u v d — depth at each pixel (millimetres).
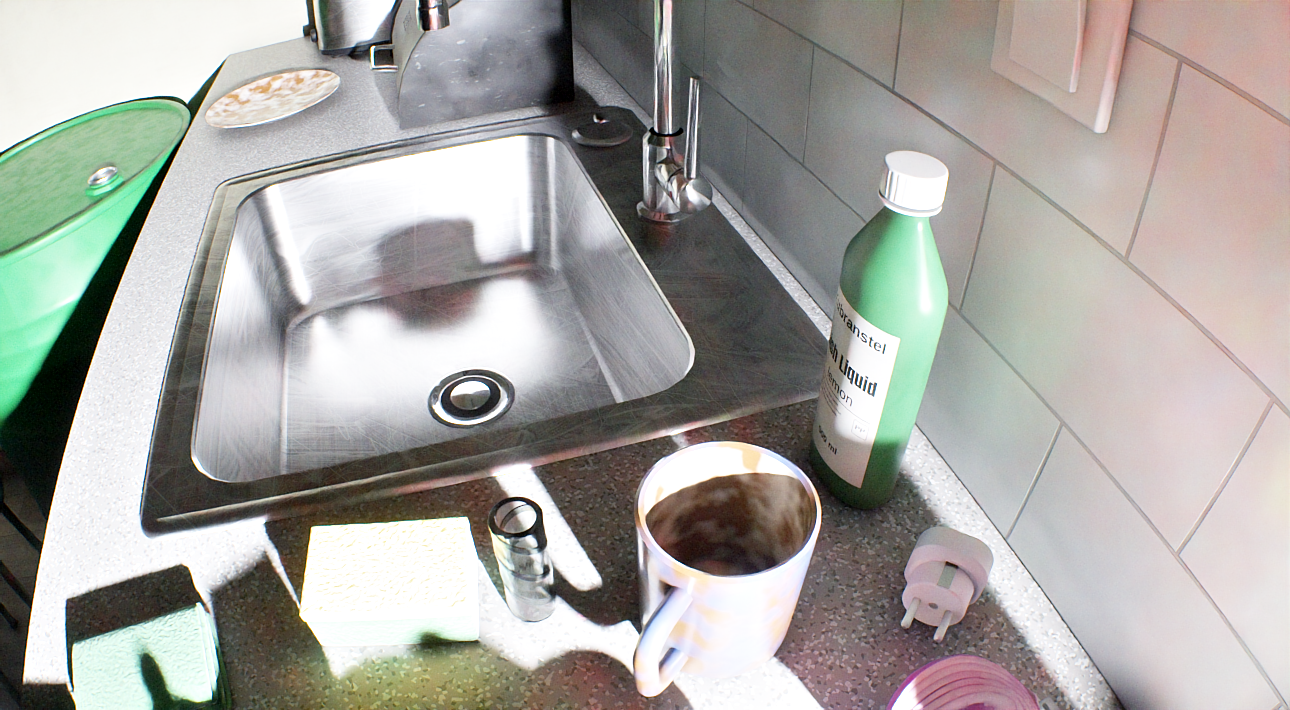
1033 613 386
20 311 815
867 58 470
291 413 764
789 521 370
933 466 480
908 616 366
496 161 889
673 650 355
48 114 1180
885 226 369
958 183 415
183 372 550
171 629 352
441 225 909
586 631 393
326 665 367
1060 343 359
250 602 394
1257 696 233
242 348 676
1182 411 283
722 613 323
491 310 902
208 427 530
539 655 380
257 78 1136
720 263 661
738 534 405
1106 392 331
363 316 896
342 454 720
